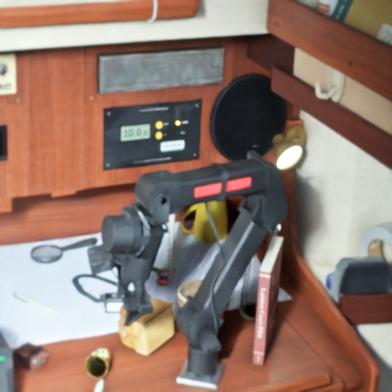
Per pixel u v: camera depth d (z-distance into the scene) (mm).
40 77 2077
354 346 2056
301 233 2456
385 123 1770
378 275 2193
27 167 2134
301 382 1957
